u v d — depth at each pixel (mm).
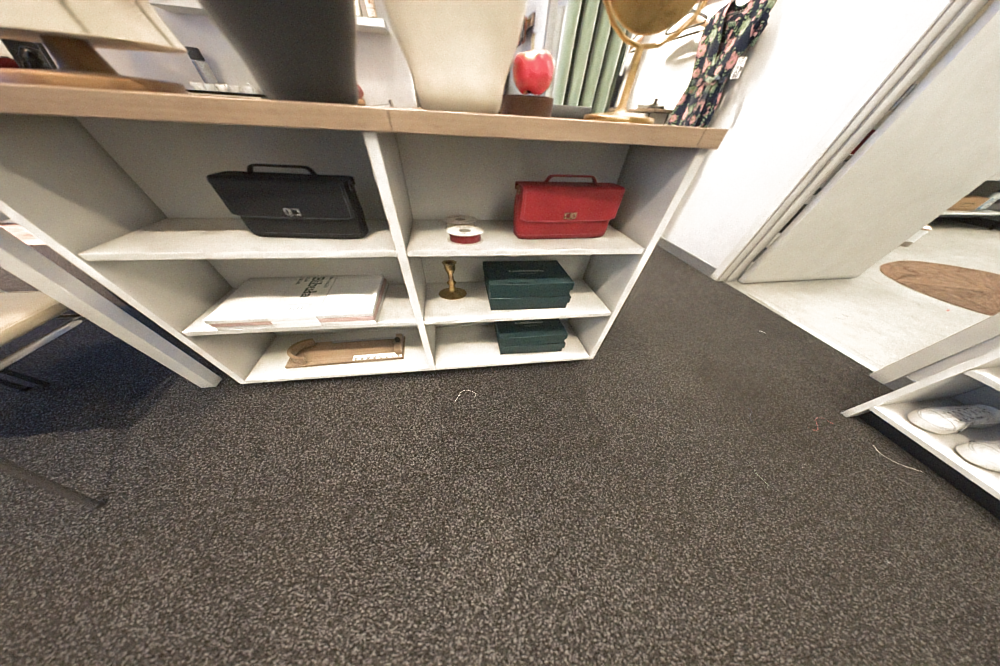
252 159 642
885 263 2271
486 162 713
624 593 604
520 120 452
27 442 794
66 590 565
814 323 1504
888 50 1066
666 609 587
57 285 606
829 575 646
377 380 1039
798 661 539
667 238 2247
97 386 956
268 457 795
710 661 533
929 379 823
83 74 382
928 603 616
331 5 372
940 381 810
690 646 547
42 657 497
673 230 2179
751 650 547
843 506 768
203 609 554
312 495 724
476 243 675
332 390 992
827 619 587
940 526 741
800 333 1422
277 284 846
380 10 1781
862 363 1255
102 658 500
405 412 935
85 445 796
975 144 1303
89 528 646
